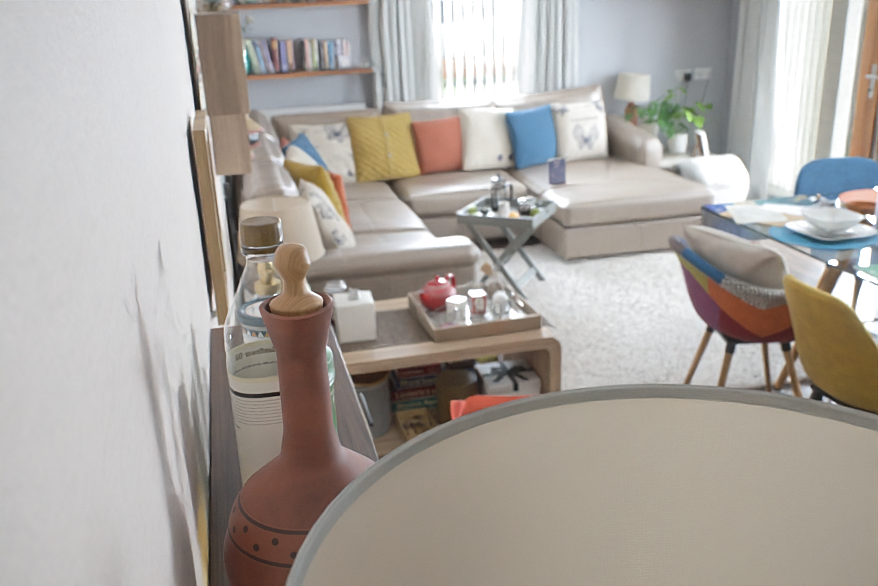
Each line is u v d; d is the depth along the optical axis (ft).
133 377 1.399
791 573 1.609
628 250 18.197
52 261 0.911
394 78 20.967
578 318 15.083
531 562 1.668
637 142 20.529
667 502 1.631
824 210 11.248
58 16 1.119
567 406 1.522
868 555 1.494
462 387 11.061
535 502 1.602
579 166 20.418
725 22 22.991
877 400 8.562
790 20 20.830
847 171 13.790
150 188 2.050
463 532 1.550
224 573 2.370
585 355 13.579
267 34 20.337
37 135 0.912
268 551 1.788
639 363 13.232
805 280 16.699
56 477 0.818
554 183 19.055
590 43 22.288
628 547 1.688
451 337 10.708
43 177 0.916
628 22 22.351
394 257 12.765
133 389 1.383
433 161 20.060
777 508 1.562
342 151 19.491
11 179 0.784
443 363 12.063
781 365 12.984
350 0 19.840
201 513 2.391
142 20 2.400
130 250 1.550
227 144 9.380
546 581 1.703
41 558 0.734
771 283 9.959
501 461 1.525
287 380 1.795
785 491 1.539
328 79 21.004
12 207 0.776
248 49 19.737
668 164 21.176
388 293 12.928
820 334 8.599
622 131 21.280
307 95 21.007
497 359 12.525
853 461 1.441
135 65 2.049
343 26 20.689
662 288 16.378
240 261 10.881
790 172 21.571
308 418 1.817
